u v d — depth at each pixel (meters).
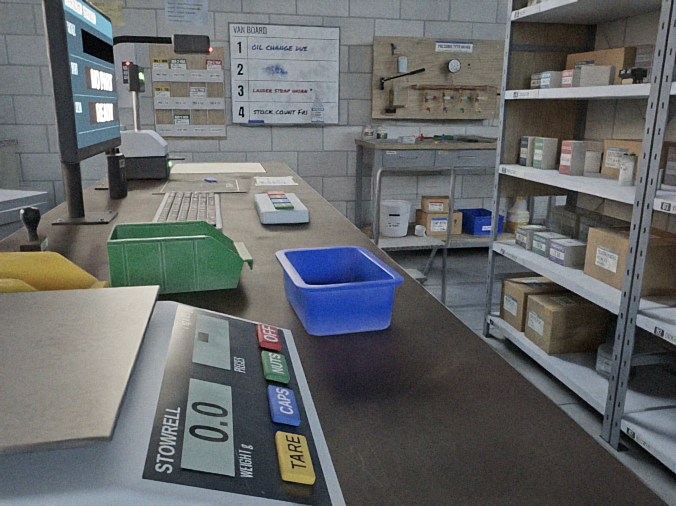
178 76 4.091
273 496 0.278
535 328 2.513
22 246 0.898
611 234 2.104
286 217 1.175
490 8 4.460
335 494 0.298
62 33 0.917
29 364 0.327
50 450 0.253
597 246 2.181
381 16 4.309
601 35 2.600
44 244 0.939
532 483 0.372
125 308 0.418
